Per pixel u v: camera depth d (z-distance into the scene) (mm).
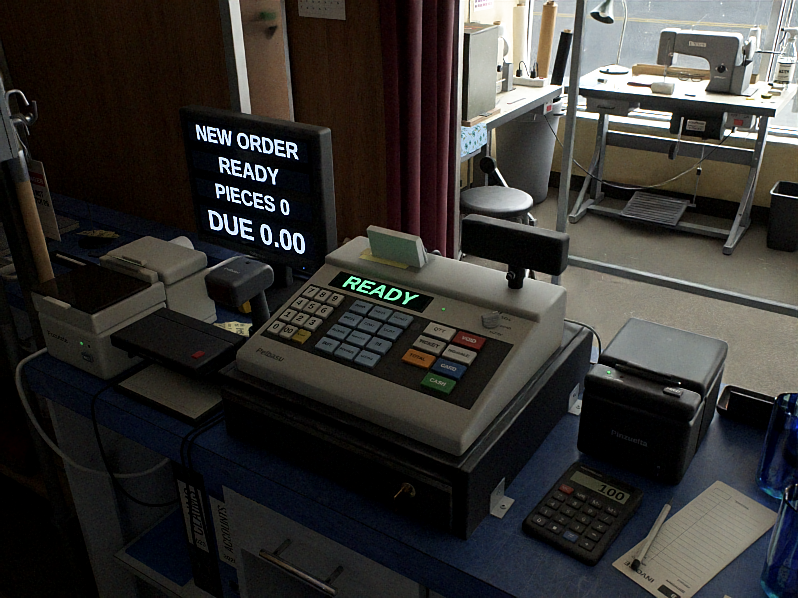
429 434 931
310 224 1374
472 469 901
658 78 4038
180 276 1336
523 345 1007
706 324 3261
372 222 2832
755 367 2962
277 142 1338
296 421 1017
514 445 1008
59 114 2025
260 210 1431
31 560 2148
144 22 1712
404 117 2201
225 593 1448
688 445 992
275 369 1050
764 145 3911
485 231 1073
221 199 1478
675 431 983
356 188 2809
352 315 1095
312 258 1405
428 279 1126
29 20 1935
